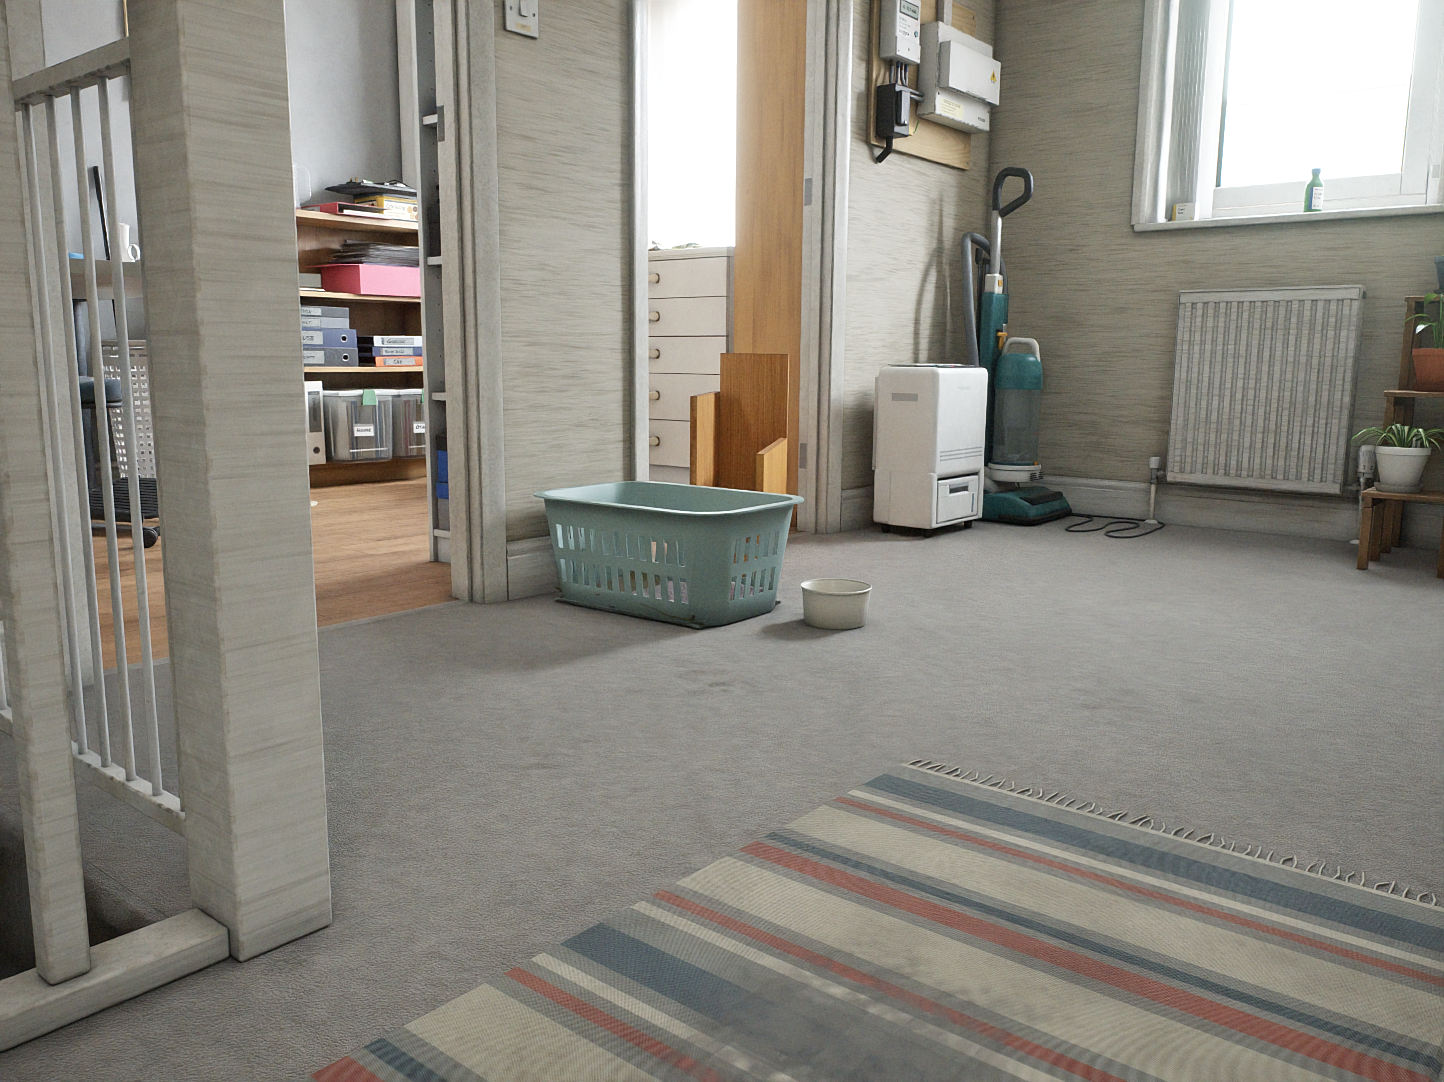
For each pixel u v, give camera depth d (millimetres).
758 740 1564
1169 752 1530
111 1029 886
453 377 2352
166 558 1074
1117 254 3680
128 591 2496
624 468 2693
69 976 899
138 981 928
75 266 2574
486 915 1071
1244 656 2028
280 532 965
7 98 800
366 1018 903
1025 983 953
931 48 3430
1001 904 1090
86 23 3905
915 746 1545
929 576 2743
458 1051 853
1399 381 3055
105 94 1045
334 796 1354
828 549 3115
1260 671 1931
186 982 953
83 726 1268
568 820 1290
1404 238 3168
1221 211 3650
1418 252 3151
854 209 3320
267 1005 920
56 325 1702
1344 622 2298
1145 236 3617
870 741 1564
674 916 1061
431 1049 855
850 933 1033
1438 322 3141
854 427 3448
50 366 1202
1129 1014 909
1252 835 1265
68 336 1157
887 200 3452
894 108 3281
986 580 2700
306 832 1017
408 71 4792
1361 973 972
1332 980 961
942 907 1083
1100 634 2181
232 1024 894
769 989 940
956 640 2125
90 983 899
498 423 2366
